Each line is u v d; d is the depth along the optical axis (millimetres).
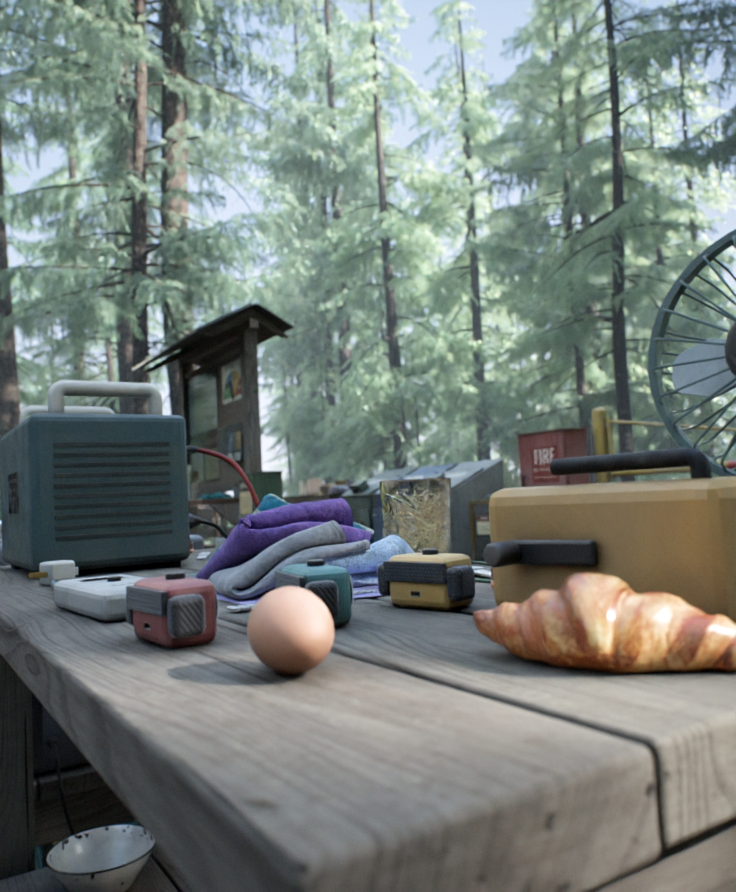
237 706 326
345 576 514
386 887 192
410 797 218
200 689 360
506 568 512
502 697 322
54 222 15478
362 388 23237
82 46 13607
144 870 1169
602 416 6161
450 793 220
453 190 24994
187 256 13743
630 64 14778
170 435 1102
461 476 7177
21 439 1061
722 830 312
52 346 24595
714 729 273
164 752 273
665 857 293
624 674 347
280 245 31446
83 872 1156
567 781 229
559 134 17130
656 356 607
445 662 390
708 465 420
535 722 282
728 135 15795
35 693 508
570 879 226
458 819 207
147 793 285
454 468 7694
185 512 1105
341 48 32793
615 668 345
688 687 319
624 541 444
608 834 236
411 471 8411
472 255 28172
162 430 1096
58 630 564
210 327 5542
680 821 259
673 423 575
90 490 1036
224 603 669
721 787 272
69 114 19132
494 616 394
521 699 315
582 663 352
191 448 1152
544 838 222
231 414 5674
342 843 191
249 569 674
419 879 198
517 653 378
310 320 30616
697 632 338
